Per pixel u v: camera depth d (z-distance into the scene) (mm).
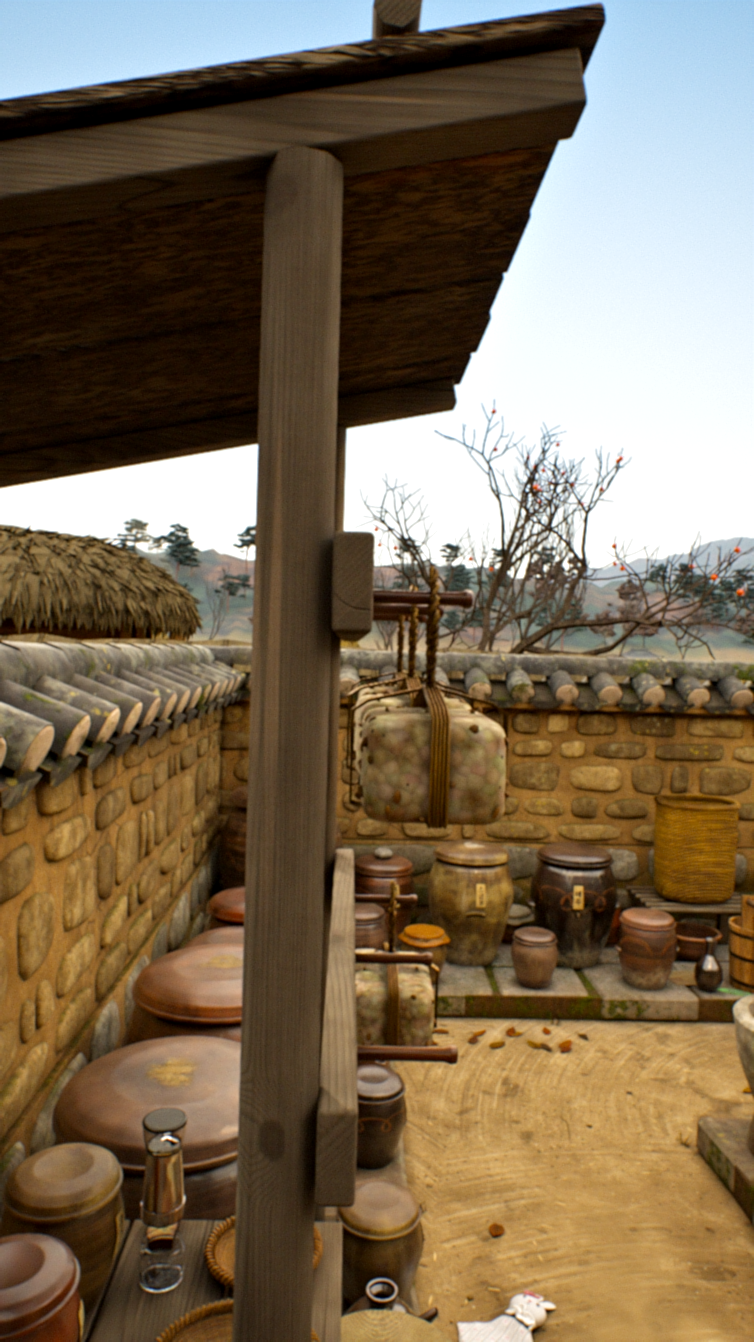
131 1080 1722
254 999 607
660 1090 3394
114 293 854
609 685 4762
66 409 1172
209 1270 1206
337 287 605
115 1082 1711
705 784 4914
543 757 4897
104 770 2459
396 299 984
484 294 1016
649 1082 3455
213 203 714
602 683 4809
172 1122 1202
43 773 1715
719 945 4766
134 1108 1621
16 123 579
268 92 594
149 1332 1119
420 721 679
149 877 3081
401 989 1168
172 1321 1138
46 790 2010
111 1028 2587
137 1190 1537
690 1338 2162
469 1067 3535
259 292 911
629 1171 2855
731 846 4444
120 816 2734
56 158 586
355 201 751
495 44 586
